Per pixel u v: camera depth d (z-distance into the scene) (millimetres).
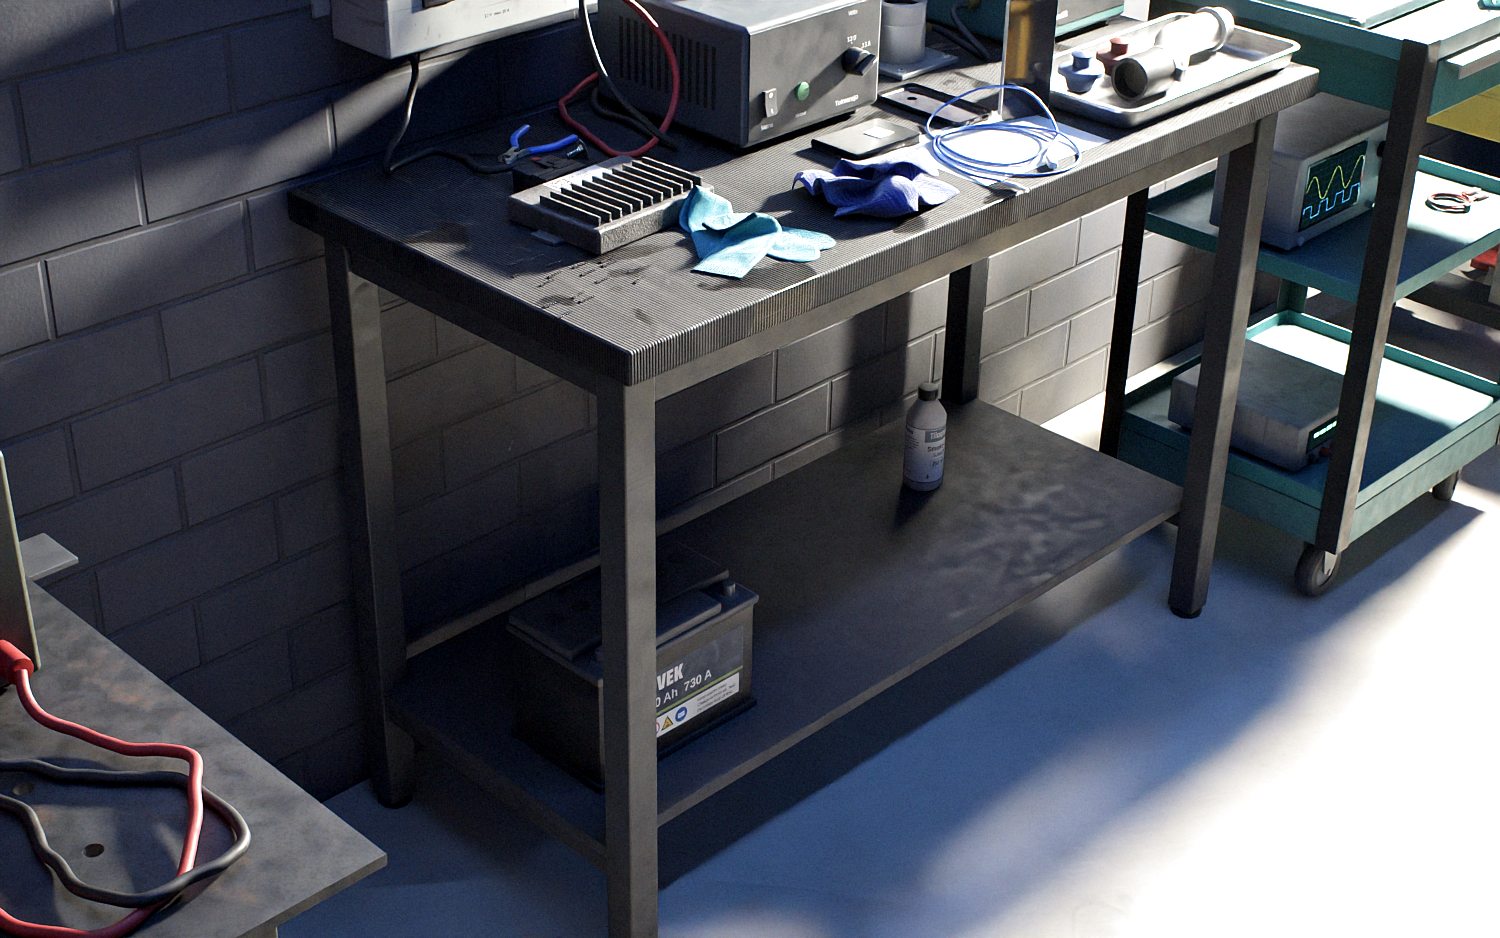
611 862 2552
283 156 2495
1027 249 3690
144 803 1580
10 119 2229
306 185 2512
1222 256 3078
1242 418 3394
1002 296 3688
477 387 2860
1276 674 3243
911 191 2436
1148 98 2819
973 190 2531
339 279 2535
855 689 2845
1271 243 3259
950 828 2909
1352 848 2885
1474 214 3411
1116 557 3532
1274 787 2999
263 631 2744
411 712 2787
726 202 2451
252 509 2656
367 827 2891
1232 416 3214
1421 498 3719
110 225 2362
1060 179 2579
